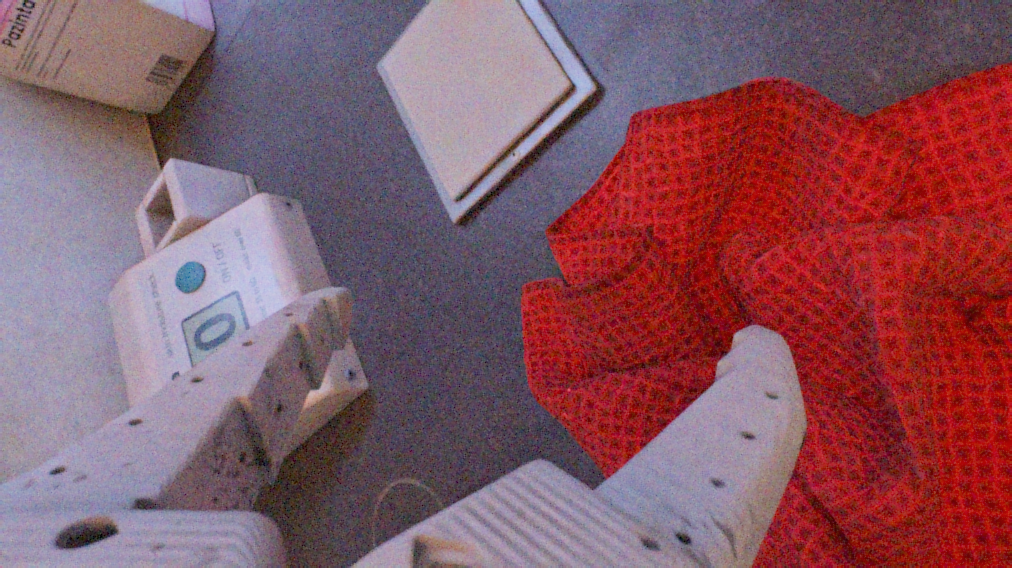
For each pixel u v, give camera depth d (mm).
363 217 369
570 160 282
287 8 435
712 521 62
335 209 387
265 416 87
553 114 282
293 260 374
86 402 388
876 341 161
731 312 230
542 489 52
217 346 360
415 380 334
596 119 275
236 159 464
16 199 434
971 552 181
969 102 190
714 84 243
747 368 87
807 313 194
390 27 365
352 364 358
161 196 416
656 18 260
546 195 289
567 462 273
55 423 369
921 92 198
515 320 296
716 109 199
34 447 355
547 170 290
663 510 63
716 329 234
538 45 284
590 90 271
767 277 195
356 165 377
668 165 211
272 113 438
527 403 288
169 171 399
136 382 375
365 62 378
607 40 274
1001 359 181
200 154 499
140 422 78
